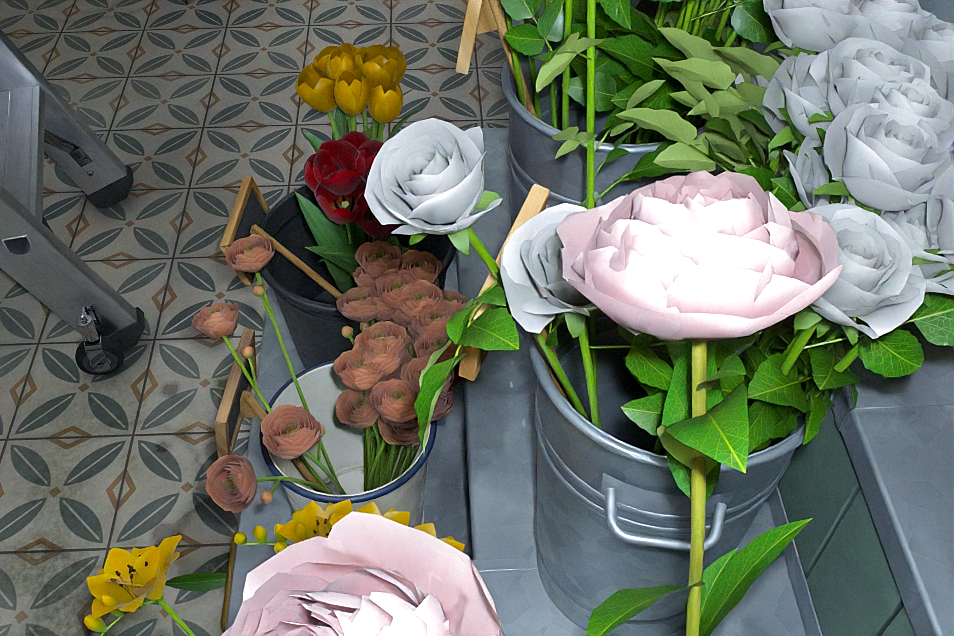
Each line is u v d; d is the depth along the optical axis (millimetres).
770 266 319
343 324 1138
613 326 751
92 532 1376
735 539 691
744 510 642
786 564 861
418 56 2206
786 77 537
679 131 597
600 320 737
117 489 1425
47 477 1438
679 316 316
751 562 485
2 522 1385
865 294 415
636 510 625
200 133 2006
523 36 724
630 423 845
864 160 423
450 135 421
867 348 493
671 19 825
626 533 601
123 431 1496
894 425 683
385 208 435
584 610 786
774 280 322
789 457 627
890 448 670
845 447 731
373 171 435
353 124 1128
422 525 698
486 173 1225
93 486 1428
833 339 526
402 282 910
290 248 1271
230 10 2337
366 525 299
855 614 722
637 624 770
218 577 1322
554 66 563
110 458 1462
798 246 357
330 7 2348
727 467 564
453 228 413
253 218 1185
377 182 430
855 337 444
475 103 2084
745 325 310
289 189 1887
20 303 1677
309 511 701
